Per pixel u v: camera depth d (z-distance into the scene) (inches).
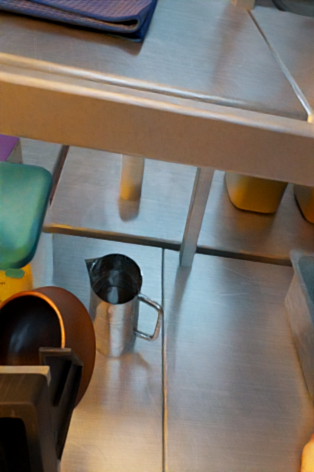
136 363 23.39
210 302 27.81
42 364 7.72
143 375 22.93
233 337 26.02
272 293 29.55
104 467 19.13
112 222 31.93
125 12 12.31
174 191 36.58
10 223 19.27
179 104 9.99
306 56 14.67
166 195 35.91
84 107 9.88
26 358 12.84
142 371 23.09
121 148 10.61
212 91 10.58
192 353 24.58
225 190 38.26
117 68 10.51
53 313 13.24
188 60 11.98
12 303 11.46
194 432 21.12
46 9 11.81
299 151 10.66
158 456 19.94
